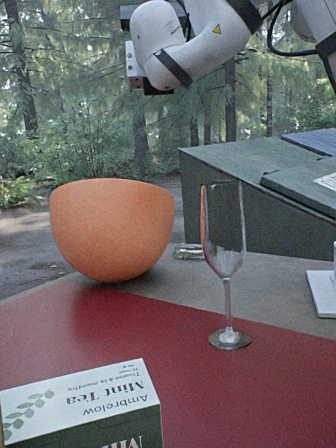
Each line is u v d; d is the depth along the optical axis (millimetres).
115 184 771
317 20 549
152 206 794
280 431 422
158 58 670
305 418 438
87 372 419
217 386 496
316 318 655
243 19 647
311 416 441
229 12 639
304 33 638
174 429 433
